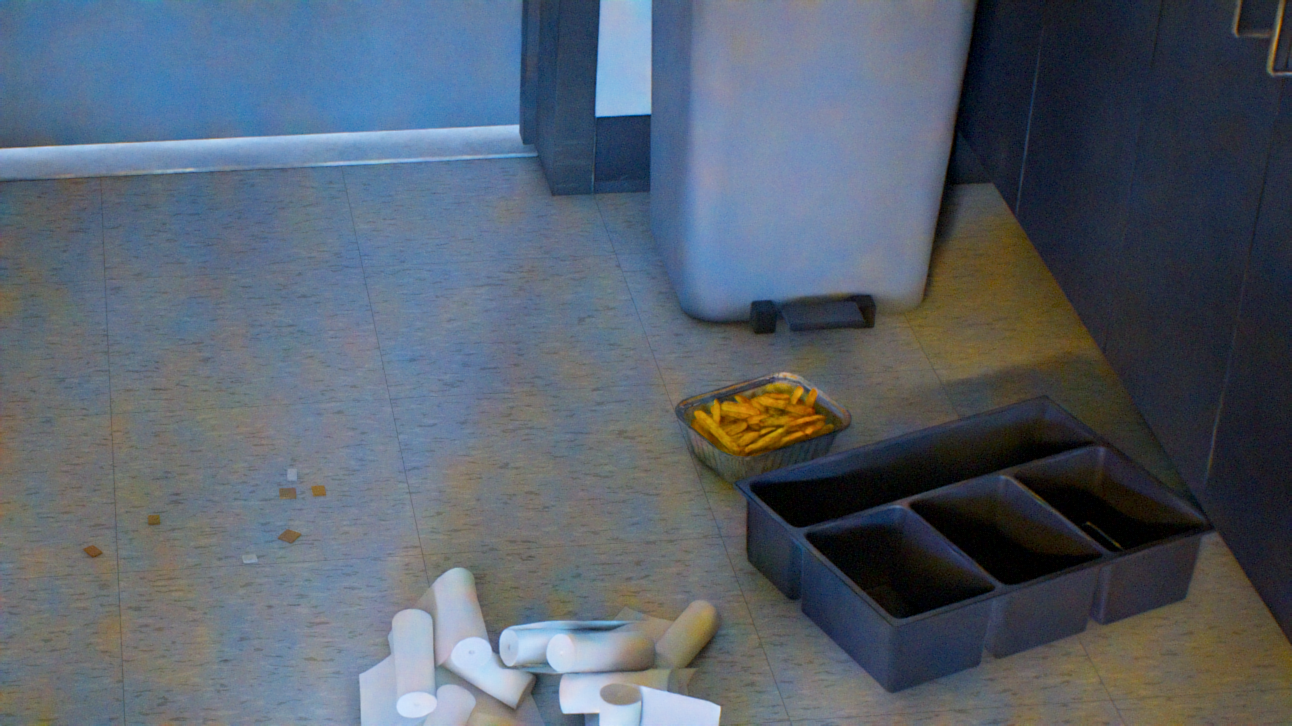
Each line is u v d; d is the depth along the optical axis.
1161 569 2.643
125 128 3.502
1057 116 2.981
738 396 2.898
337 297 3.200
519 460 2.904
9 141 3.495
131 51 3.445
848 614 2.584
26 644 2.629
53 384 3.035
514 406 2.996
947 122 3.029
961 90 3.314
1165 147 2.679
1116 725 2.523
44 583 2.715
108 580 2.719
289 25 3.448
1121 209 2.806
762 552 2.707
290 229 3.343
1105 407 2.993
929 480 2.810
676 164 3.117
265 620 2.662
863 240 3.099
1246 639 2.635
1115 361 2.848
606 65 3.339
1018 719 2.531
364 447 2.925
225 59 3.464
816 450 2.878
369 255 3.287
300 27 3.451
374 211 3.382
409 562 2.745
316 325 3.145
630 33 3.319
